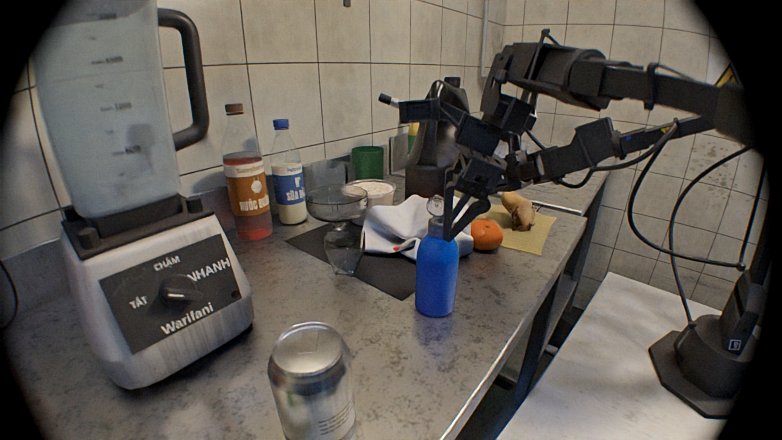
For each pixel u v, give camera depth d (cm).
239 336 44.1
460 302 50.2
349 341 43.2
